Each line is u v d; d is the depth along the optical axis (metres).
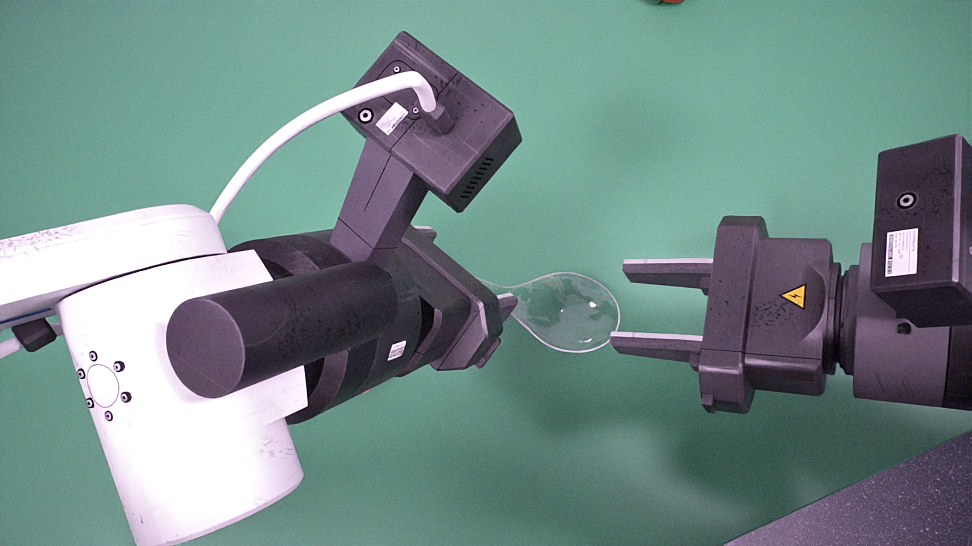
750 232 0.445
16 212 0.695
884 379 0.392
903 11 0.747
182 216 0.282
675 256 0.659
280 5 0.775
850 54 0.731
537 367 0.626
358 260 0.350
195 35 0.764
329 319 0.280
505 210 0.680
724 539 0.572
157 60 0.754
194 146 0.716
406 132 0.319
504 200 0.684
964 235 0.291
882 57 0.728
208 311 0.244
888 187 0.315
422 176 0.315
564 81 0.730
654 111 0.714
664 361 0.624
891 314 0.381
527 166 0.697
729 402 0.427
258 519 0.588
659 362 0.624
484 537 0.577
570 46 0.745
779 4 0.756
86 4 0.783
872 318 0.385
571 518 0.581
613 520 0.579
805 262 0.427
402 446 0.605
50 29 0.772
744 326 0.426
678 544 0.571
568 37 0.749
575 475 0.592
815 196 0.676
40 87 0.746
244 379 0.245
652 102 0.718
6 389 0.633
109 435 0.271
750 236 0.444
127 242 0.267
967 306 0.297
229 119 0.726
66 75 0.750
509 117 0.313
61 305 0.272
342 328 0.288
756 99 0.715
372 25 0.762
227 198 0.336
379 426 0.611
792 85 0.720
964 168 0.299
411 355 0.393
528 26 0.756
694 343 0.446
